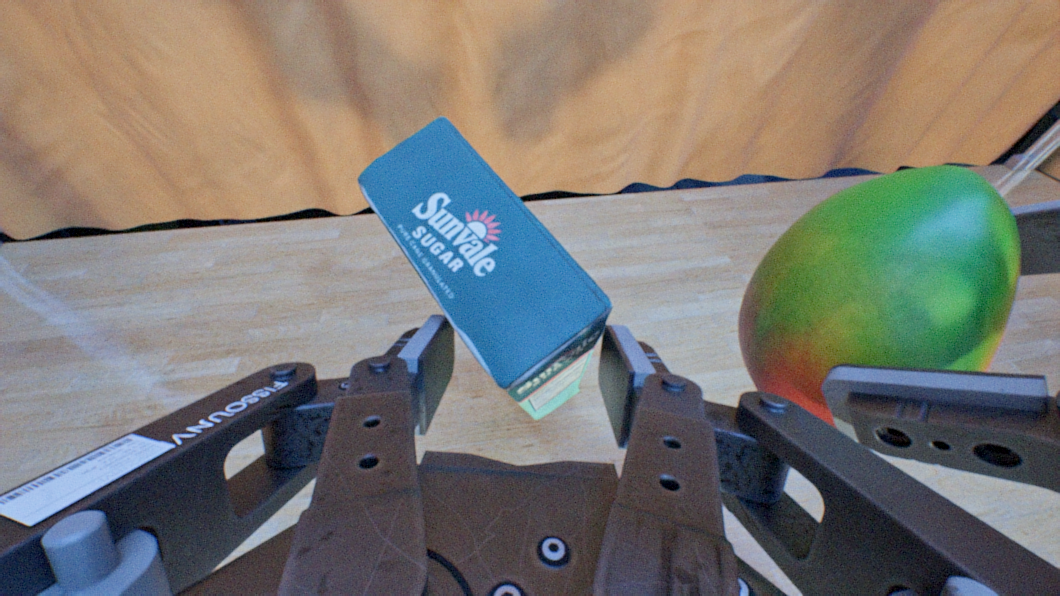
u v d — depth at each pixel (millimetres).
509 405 334
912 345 102
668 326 394
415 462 51
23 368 347
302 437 81
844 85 488
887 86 517
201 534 63
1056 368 371
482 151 471
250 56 378
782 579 257
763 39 439
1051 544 274
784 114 525
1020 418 78
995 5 449
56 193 440
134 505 53
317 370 352
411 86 416
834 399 108
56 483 51
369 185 128
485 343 106
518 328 106
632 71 431
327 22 367
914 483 59
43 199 447
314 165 455
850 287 110
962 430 83
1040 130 1545
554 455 307
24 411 321
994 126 584
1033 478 78
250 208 484
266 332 379
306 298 408
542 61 424
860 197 118
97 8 326
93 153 417
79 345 364
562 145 502
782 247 134
